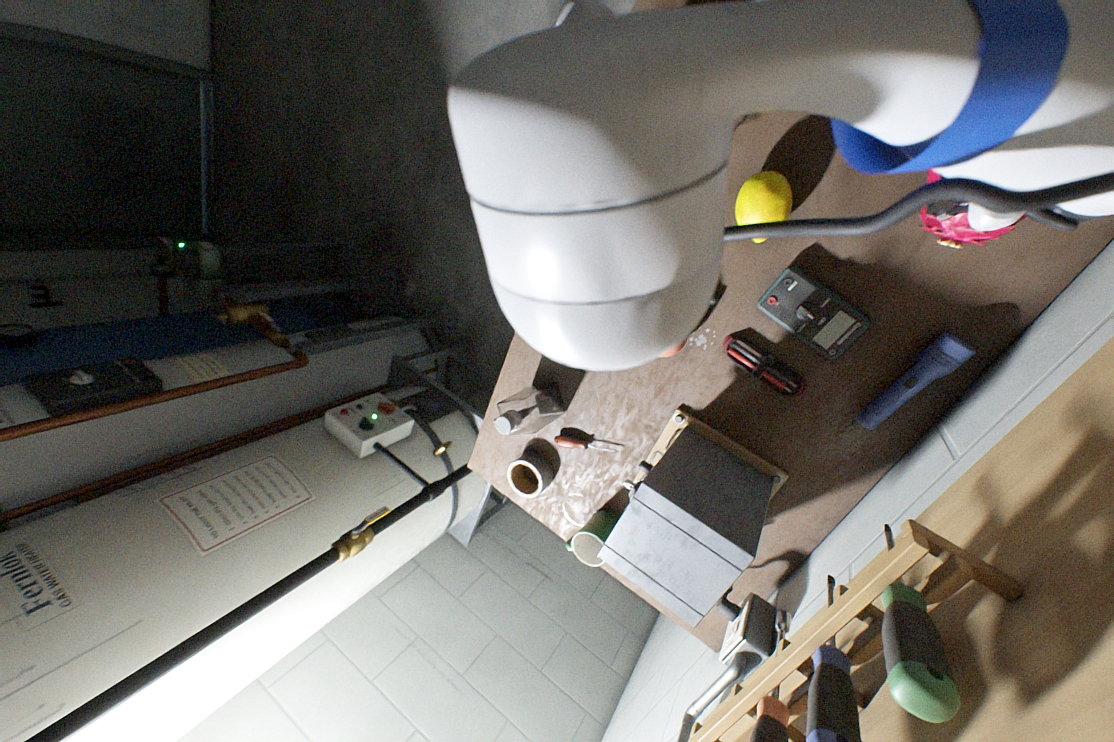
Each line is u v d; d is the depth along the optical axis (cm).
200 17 242.3
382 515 113.4
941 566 35.9
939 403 68.1
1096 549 31.3
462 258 210.7
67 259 250.4
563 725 157.2
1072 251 57.6
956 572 34.3
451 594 182.0
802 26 12.6
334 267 253.4
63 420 106.7
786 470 81.3
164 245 281.4
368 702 142.8
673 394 87.4
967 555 36.0
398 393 174.8
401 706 145.0
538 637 180.2
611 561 73.4
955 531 45.8
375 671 150.4
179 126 264.6
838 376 73.4
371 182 224.1
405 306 235.8
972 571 34.2
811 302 69.6
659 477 69.3
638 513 68.5
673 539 66.9
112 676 85.8
